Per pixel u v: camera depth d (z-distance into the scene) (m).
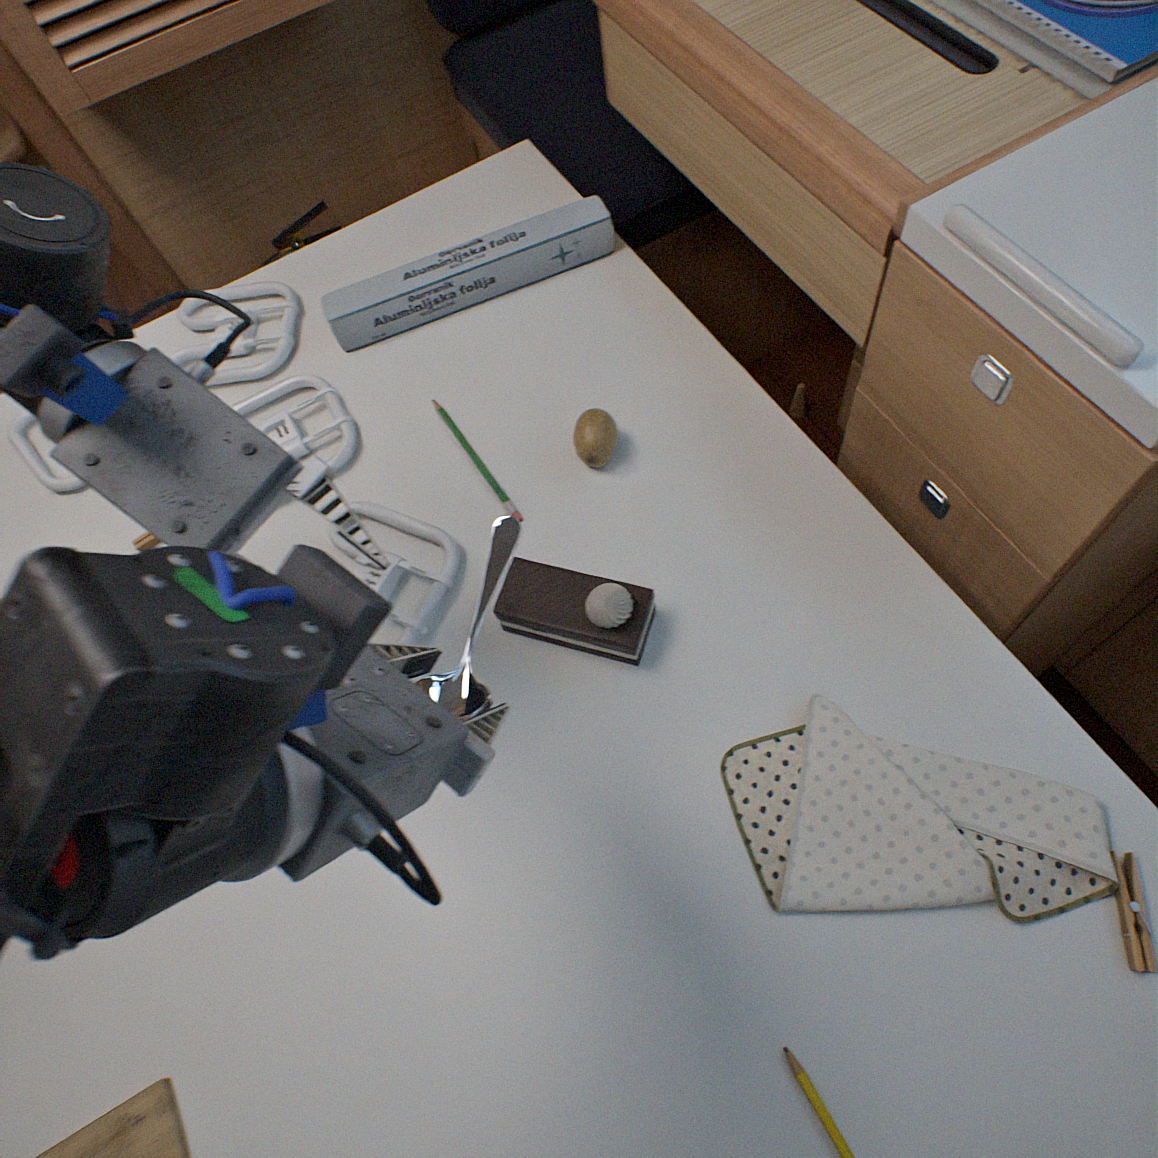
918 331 0.632
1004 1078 0.486
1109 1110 0.472
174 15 0.949
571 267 0.846
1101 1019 0.493
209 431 0.413
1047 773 0.562
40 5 0.889
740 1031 0.514
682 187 1.055
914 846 0.537
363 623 0.257
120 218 1.214
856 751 0.571
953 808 0.554
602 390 0.770
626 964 0.540
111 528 0.767
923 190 0.574
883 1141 0.479
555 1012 0.532
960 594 0.775
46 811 0.184
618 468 0.726
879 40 0.700
